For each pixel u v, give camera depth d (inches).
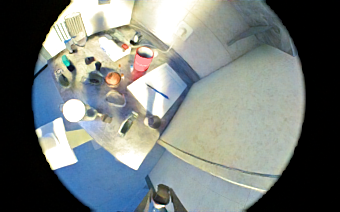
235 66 9.25
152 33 15.15
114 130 8.98
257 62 5.44
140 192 26.11
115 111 9.83
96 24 8.11
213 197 9.18
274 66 3.16
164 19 11.88
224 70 11.51
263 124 2.58
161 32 14.69
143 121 11.53
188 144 6.75
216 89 9.90
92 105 8.20
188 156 5.62
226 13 6.16
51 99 16.00
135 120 10.96
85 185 12.99
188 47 14.61
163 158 38.56
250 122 3.47
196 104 11.56
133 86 11.78
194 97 13.98
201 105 10.26
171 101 14.59
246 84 5.66
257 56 5.78
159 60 16.95
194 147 5.93
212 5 6.26
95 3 4.37
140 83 12.53
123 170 28.32
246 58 7.75
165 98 14.13
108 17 8.87
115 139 8.64
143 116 11.77
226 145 3.90
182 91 16.78
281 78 2.33
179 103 16.10
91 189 13.65
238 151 2.95
